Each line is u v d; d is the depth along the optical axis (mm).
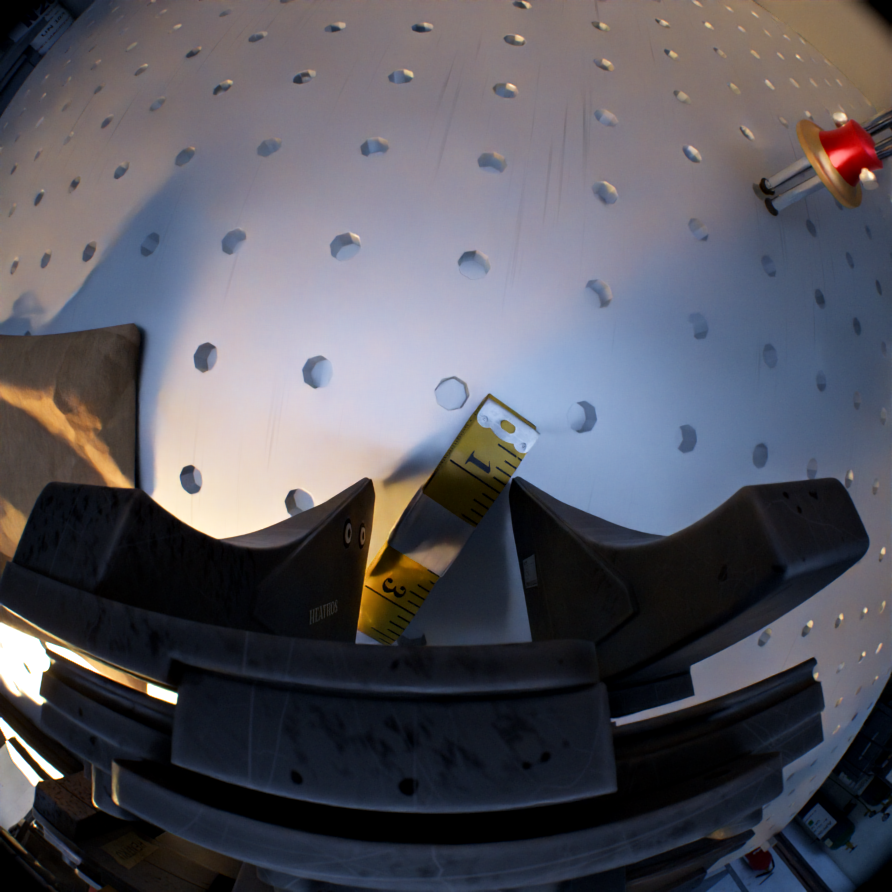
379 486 151
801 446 163
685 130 148
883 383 168
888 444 171
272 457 148
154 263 139
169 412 144
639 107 146
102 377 124
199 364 148
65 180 126
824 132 84
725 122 149
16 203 121
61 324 136
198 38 124
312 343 146
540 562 105
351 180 142
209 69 129
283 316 145
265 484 149
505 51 140
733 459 160
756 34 144
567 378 153
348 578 107
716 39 144
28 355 102
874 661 192
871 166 70
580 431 160
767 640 172
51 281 133
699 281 154
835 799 762
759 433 161
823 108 152
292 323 145
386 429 150
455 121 143
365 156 142
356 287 146
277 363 146
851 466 168
